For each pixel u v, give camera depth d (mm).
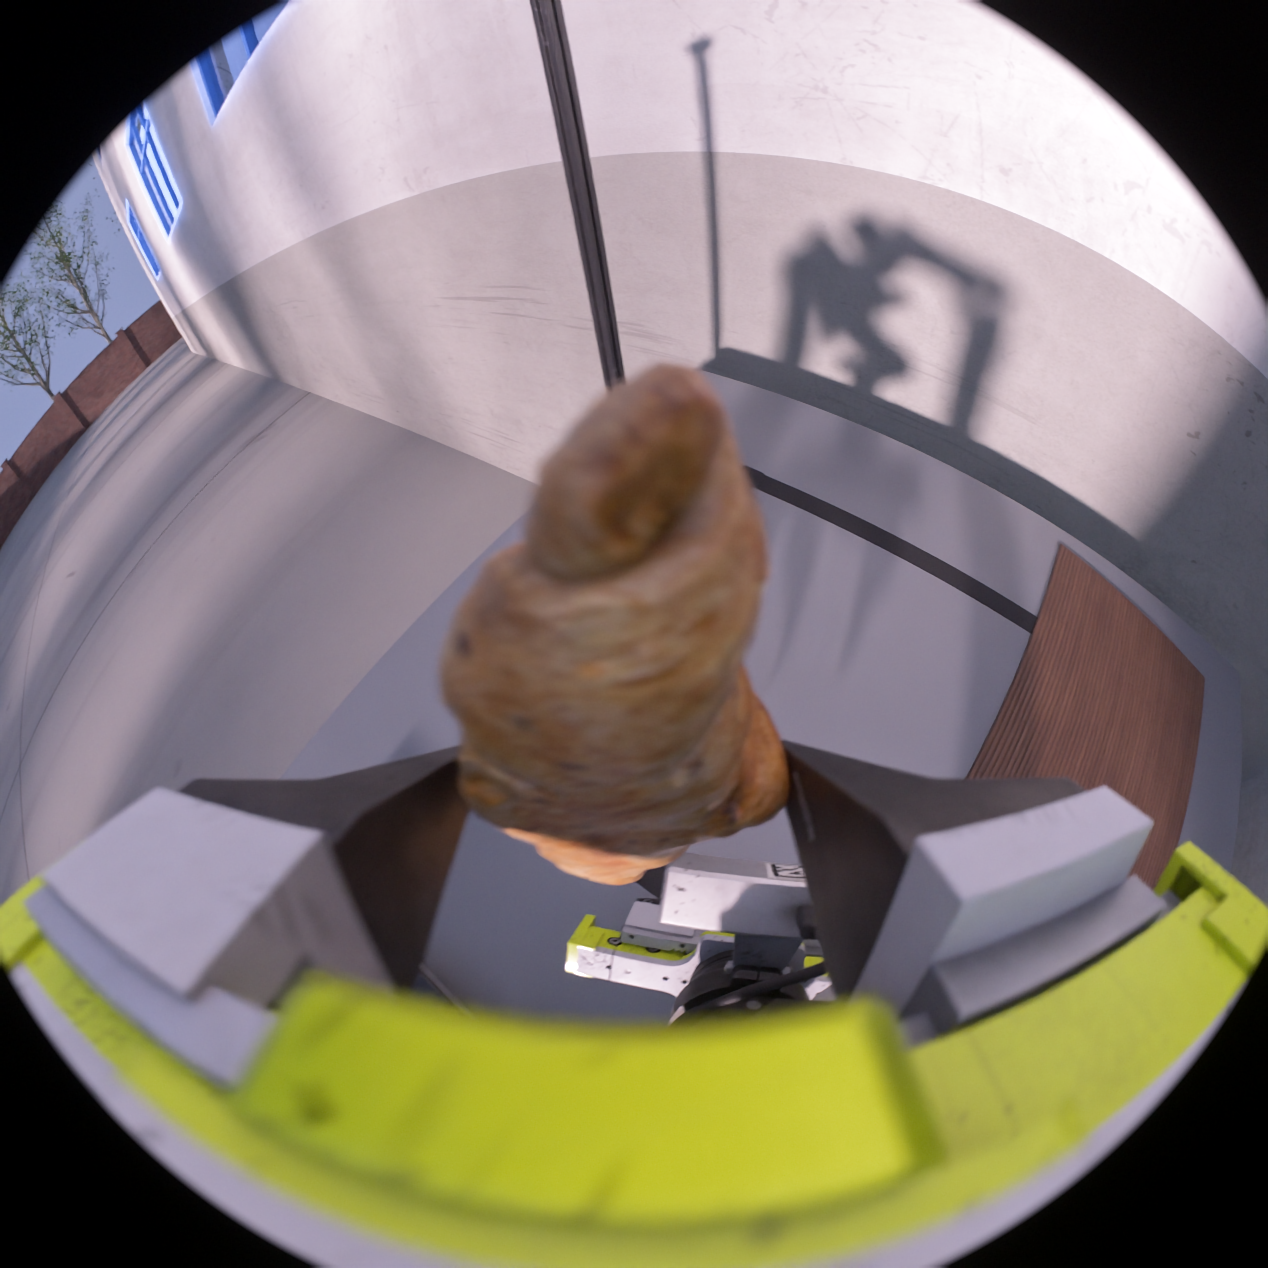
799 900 152
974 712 382
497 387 1483
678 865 168
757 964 161
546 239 863
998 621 426
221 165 1034
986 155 285
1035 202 292
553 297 1012
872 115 335
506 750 58
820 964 110
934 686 403
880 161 393
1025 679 384
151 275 4604
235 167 1024
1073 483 559
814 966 111
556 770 58
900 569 476
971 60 170
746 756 90
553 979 315
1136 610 393
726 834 90
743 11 258
